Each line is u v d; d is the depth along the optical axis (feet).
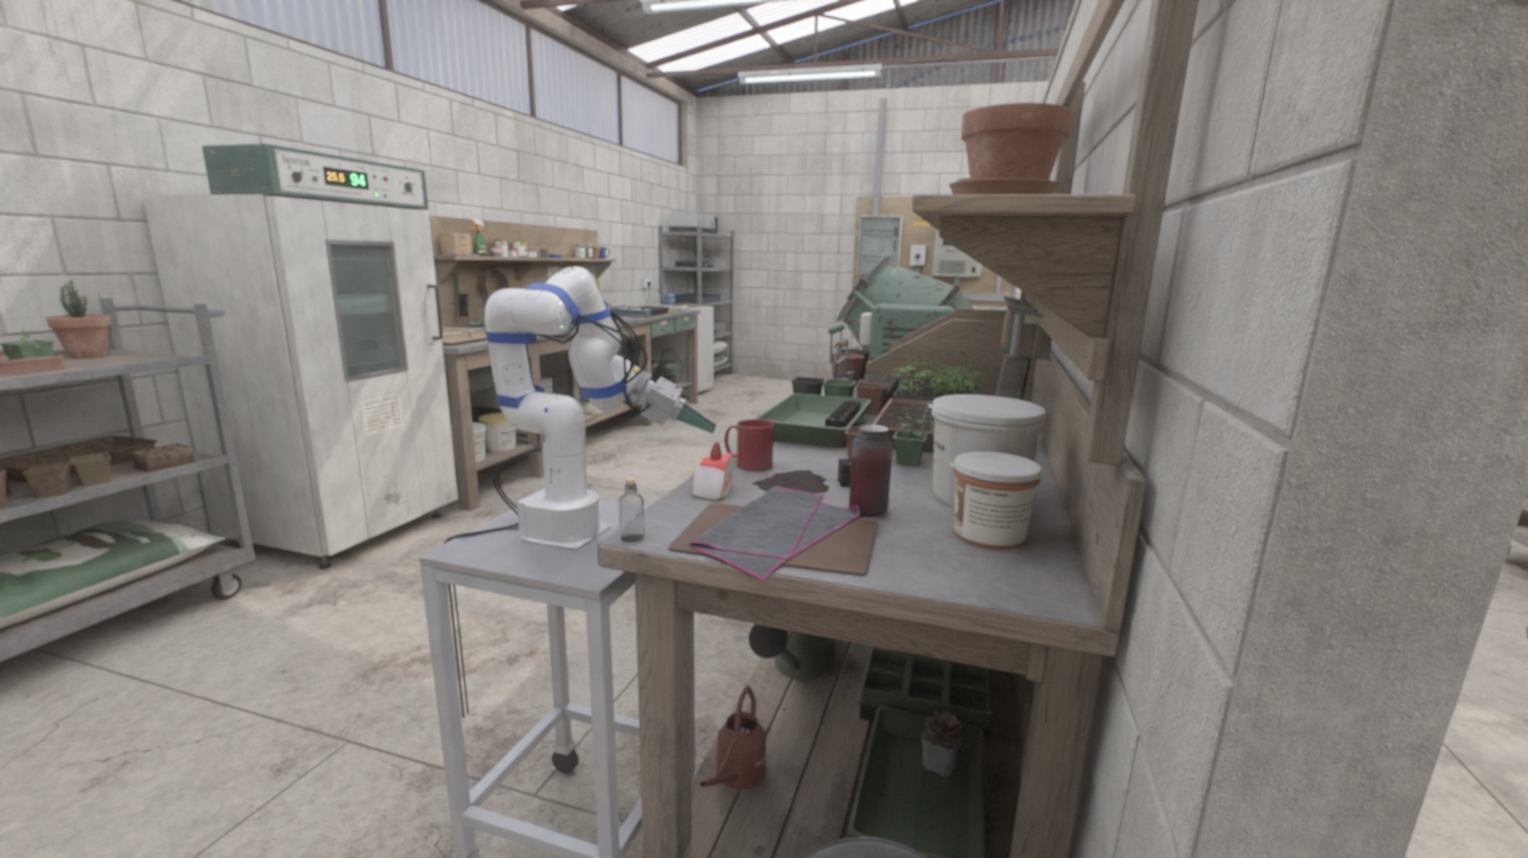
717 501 4.088
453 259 12.870
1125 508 2.634
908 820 4.274
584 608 3.730
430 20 12.943
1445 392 1.475
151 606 8.199
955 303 11.044
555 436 4.110
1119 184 4.049
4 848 4.892
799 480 4.420
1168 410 2.561
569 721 5.653
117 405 8.509
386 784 5.570
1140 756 2.466
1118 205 2.394
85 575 7.017
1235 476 1.859
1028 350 7.202
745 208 24.125
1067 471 4.177
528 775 5.706
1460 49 1.336
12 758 5.741
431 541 10.240
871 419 6.325
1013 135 3.077
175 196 8.273
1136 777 2.486
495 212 14.650
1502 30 1.311
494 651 7.464
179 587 7.699
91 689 6.652
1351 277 1.476
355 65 11.152
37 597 6.653
